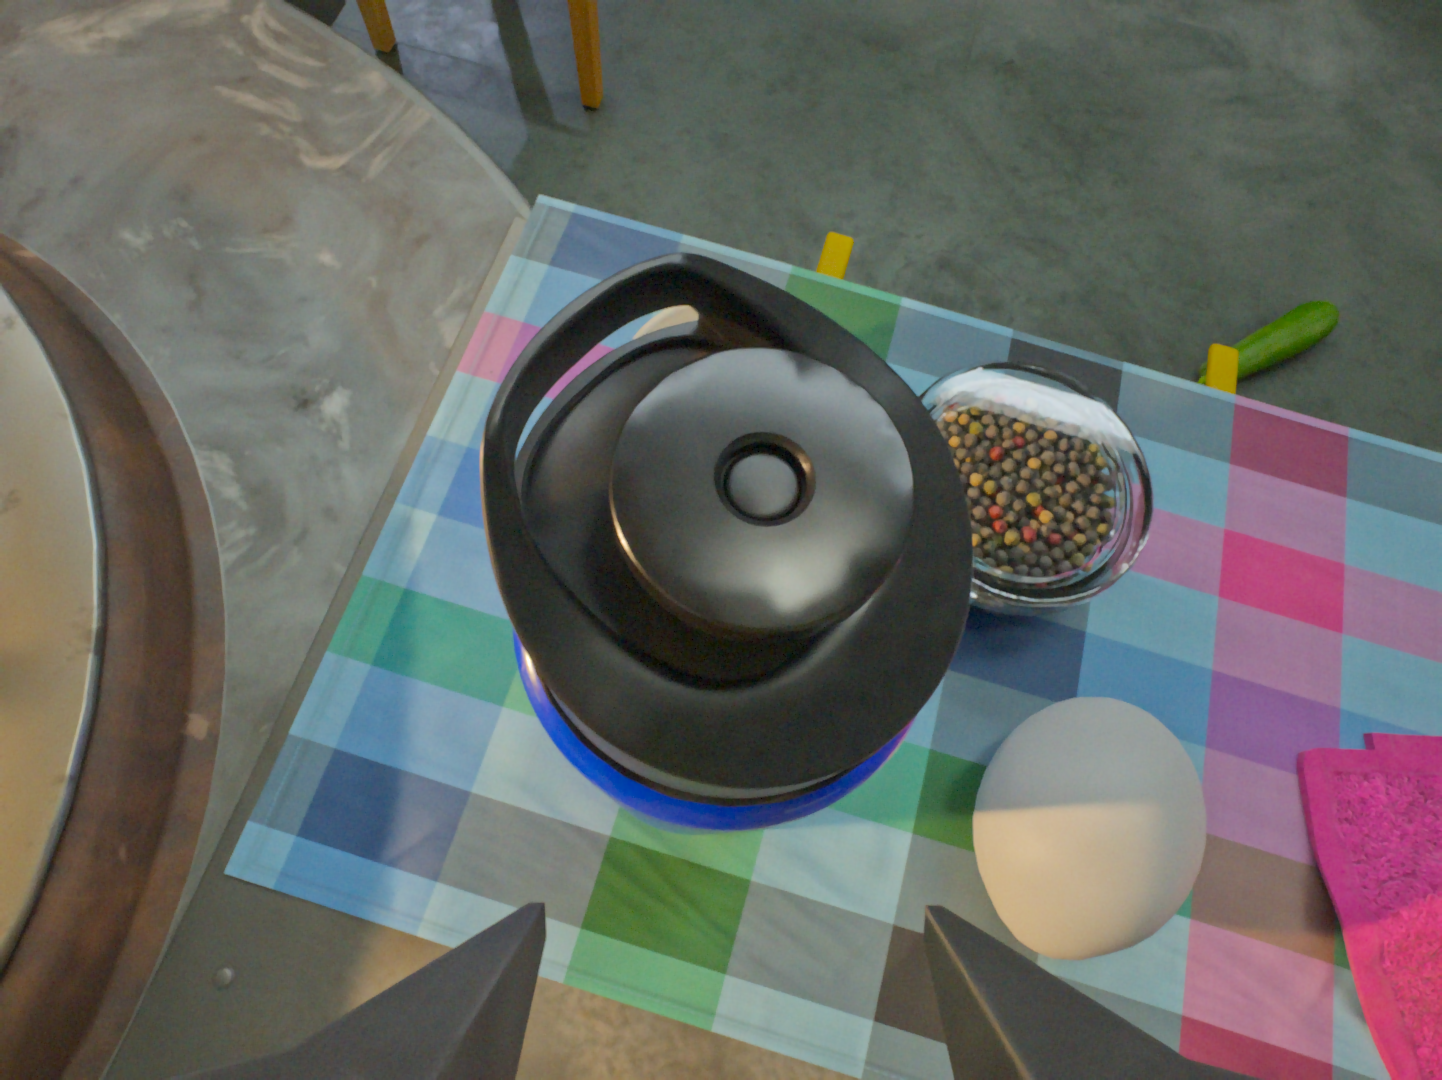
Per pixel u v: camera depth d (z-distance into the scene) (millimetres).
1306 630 315
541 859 273
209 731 284
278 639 297
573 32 1392
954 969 109
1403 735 299
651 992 262
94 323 331
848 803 284
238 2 395
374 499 316
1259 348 1376
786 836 280
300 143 369
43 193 352
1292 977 274
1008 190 1530
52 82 373
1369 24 1735
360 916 264
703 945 267
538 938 122
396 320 342
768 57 1604
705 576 90
